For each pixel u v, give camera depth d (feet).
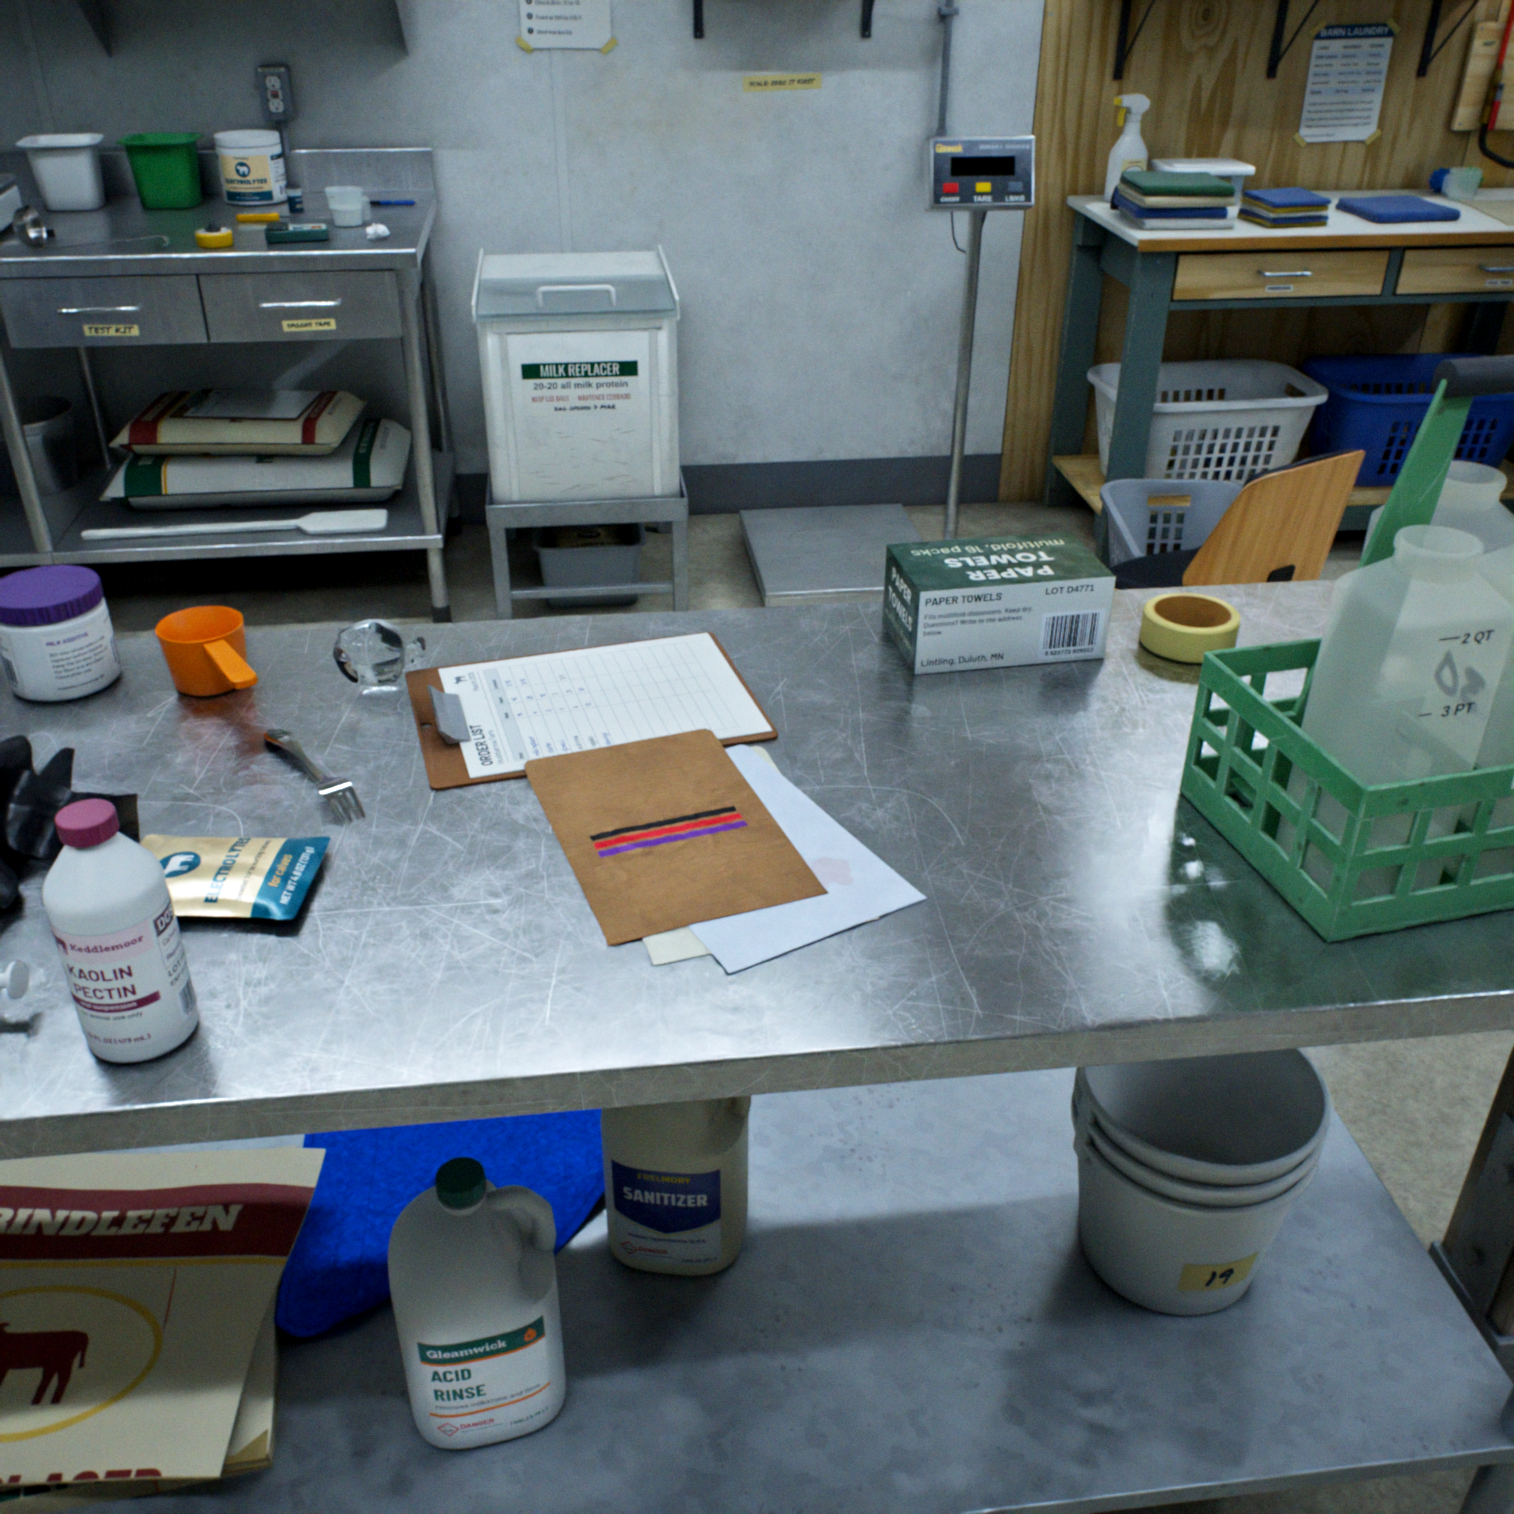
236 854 3.730
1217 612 4.968
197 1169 5.366
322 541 11.252
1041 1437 4.727
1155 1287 5.058
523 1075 3.154
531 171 12.145
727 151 12.256
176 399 12.063
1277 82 12.533
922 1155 5.771
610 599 12.083
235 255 10.027
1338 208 12.279
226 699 4.579
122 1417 4.491
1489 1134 5.679
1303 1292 5.220
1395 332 13.830
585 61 11.773
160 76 11.449
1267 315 13.585
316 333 10.399
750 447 13.604
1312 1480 4.651
